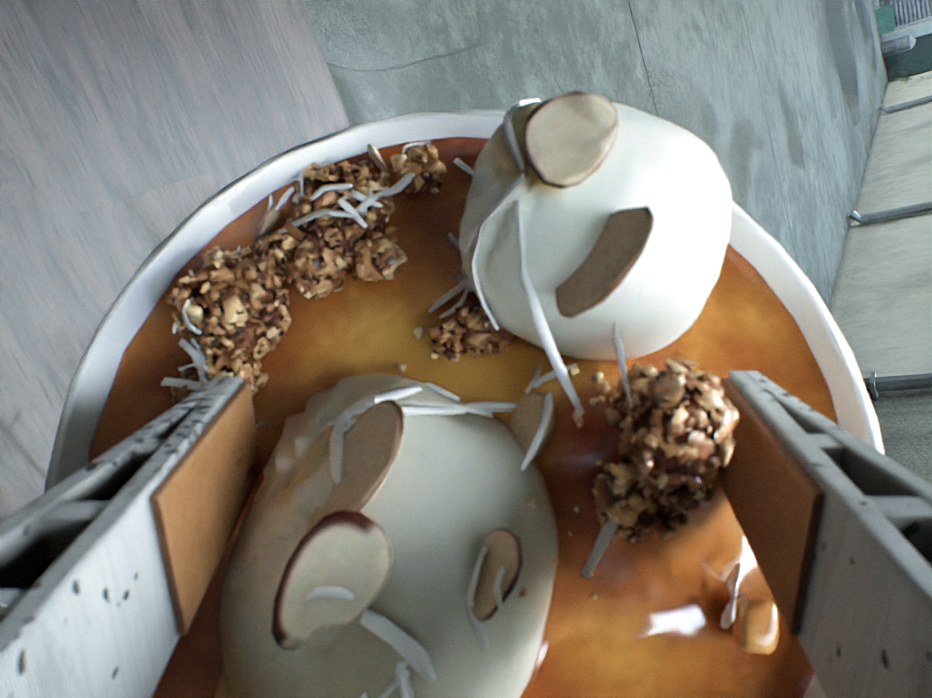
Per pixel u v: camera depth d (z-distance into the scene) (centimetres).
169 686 10.2
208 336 11.3
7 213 36.4
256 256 12.0
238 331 11.1
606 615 10.1
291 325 12.0
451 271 12.4
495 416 10.5
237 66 49.1
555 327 9.6
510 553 8.2
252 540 9.2
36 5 38.7
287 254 12.0
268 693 8.7
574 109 8.6
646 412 8.4
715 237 9.0
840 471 7.5
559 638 10.2
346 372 11.7
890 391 480.8
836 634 7.1
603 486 8.8
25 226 37.0
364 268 11.7
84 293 39.0
